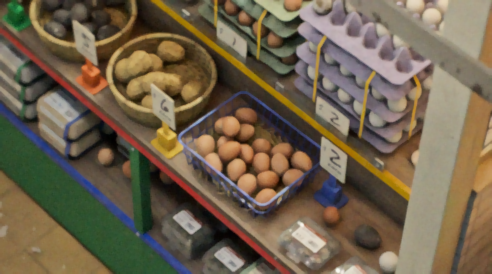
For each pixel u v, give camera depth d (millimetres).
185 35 3366
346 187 3170
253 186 3080
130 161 3328
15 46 3639
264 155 3128
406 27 1509
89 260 3902
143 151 3222
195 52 3349
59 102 3613
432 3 3064
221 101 3324
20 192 4048
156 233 3528
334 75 3049
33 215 3995
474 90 1481
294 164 3134
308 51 3093
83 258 3905
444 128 2285
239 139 3179
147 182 3383
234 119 3155
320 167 3205
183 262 3473
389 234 3088
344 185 3173
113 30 3352
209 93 3232
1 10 3487
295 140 3249
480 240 2641
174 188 3627
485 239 2662
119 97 3204
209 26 3319
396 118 2977
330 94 3084
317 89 3166
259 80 3220
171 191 3620
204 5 3327
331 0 3020
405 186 3025
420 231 2513
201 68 3353
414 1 2996
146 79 3206
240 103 3323
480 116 2273
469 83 1481
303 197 3144
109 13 3457
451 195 2396
